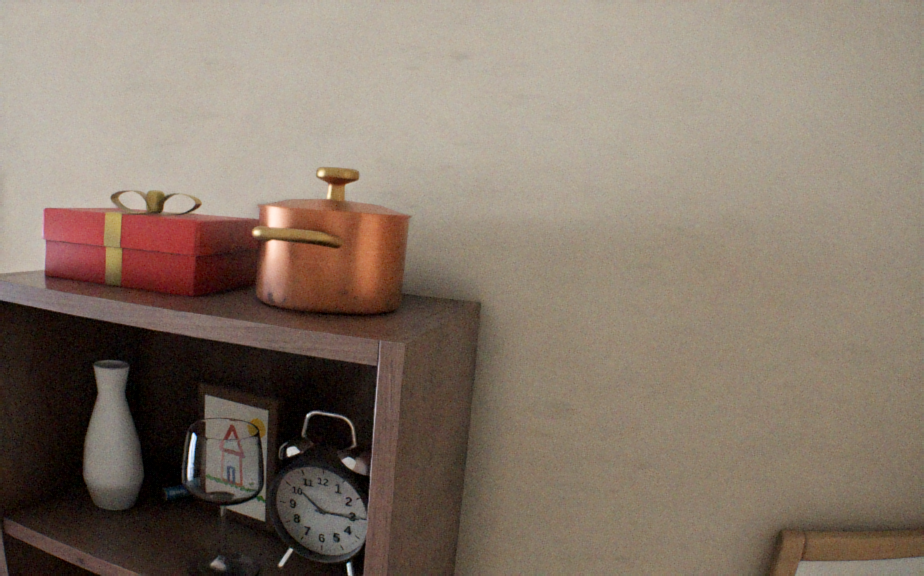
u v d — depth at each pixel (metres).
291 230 0.550
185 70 0.832
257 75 0.805
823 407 0.647
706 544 0.684
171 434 0.847
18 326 0.653
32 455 0.675
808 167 0.645
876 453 0.629
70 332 0.730
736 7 0.658
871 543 0.607
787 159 0.651
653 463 0.699
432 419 0.590
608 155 0.702
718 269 0.676
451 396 0.651
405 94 0.758
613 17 0.694
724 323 0.675
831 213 0.640
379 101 0.766
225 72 0.817
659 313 0.694
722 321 0.676
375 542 0.507
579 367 0.718
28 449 0.669
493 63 0.730
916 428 0.614
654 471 0.699
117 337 0.811
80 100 0.880
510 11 0.723
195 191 0.833
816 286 0.647
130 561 0.596
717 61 0.667
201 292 0.634
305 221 0.583
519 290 0.732
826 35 0.631
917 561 0.590
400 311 0.638
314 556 0.620
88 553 0.594
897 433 0.621
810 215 0.647
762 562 0.666
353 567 0.614
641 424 0.702
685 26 0.674
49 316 0.697
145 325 0.554
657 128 0.687
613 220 0.703
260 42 0.803
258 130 0.807
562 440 0.725
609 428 0.711
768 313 0.662
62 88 0.889
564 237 0.718
